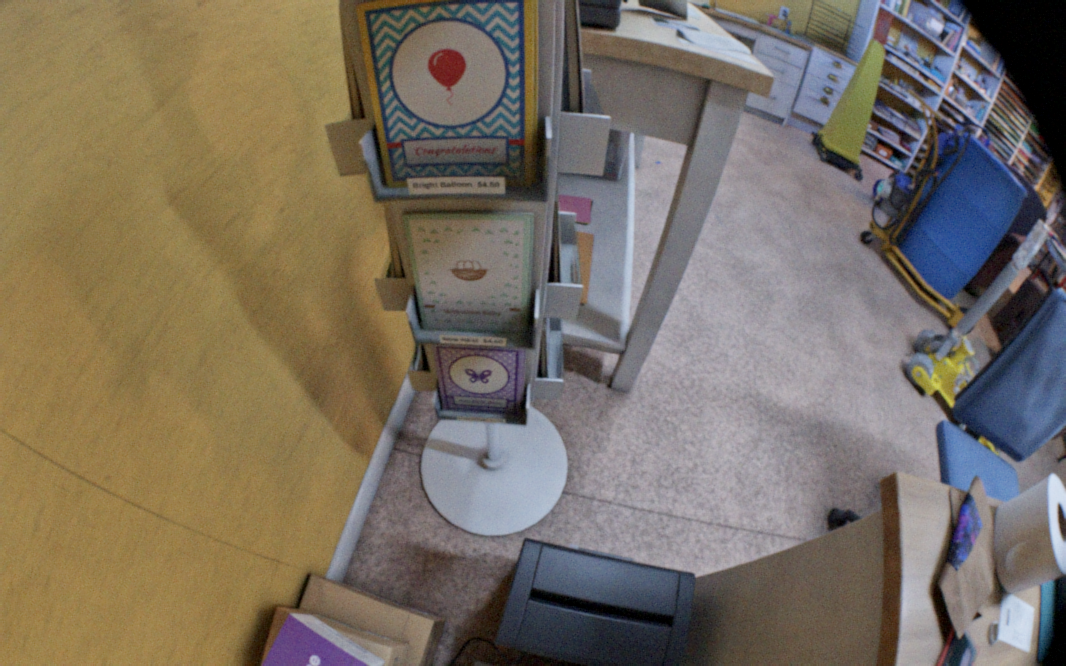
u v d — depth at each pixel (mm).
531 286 408
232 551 543
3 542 192
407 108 242
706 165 525
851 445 975
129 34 189
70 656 250
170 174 313
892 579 212
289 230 531
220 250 418
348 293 739
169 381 390
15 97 122
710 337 1216
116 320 304
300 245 566
